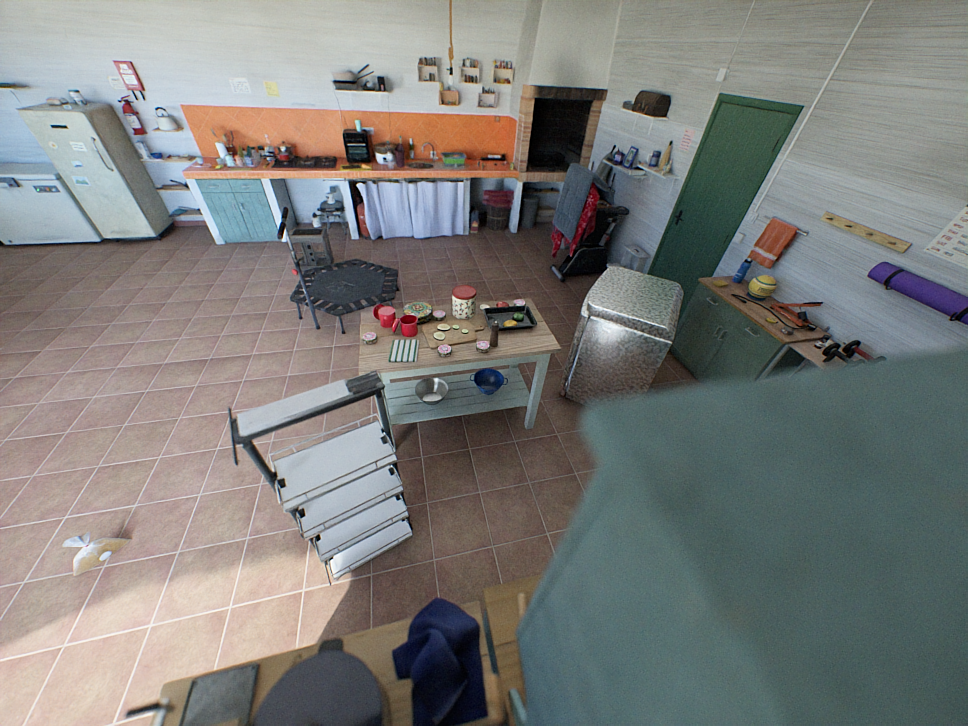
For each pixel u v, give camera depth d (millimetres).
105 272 4218
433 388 2746
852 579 207
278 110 4683
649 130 4089
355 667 871
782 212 2805
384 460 1521
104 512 2167
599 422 290
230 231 4850
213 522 2159
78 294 3852
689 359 3383
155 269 4333
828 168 2479
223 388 2966
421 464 2537
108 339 3338
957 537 230
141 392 2884
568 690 498
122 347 3268
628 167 4364
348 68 4575
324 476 1450
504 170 5191
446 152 5288
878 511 241
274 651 1726
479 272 4750
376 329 2285
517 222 5749
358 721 797
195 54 4182
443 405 2659
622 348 2519
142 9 3869
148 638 1736
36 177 4133
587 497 367
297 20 4191
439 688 998
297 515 1540
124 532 2089
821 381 339
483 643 1096
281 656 1047
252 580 1943
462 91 5014
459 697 1000
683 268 3851
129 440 2548
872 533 229
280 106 4668
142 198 4604
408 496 2353
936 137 1978
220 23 4067
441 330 2278
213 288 4092
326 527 1553
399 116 5030
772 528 228
